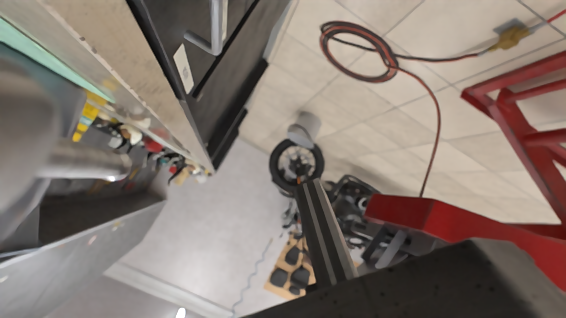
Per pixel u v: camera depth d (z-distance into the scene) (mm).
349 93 1789
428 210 646
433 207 642
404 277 83
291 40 1566
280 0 878
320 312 85
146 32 220
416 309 77
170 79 320
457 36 1039
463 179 2134
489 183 1990
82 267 2159
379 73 1454
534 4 840
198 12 263
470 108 1362
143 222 3556
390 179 3028
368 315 80
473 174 1980
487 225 586
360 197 3108
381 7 1080
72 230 1762
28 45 262
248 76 1536
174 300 4421
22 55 367
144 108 307
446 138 1715
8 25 214
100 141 2125
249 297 4781
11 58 355
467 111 1393
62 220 1835
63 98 411
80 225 1894
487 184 2019
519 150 1155
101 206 2523
